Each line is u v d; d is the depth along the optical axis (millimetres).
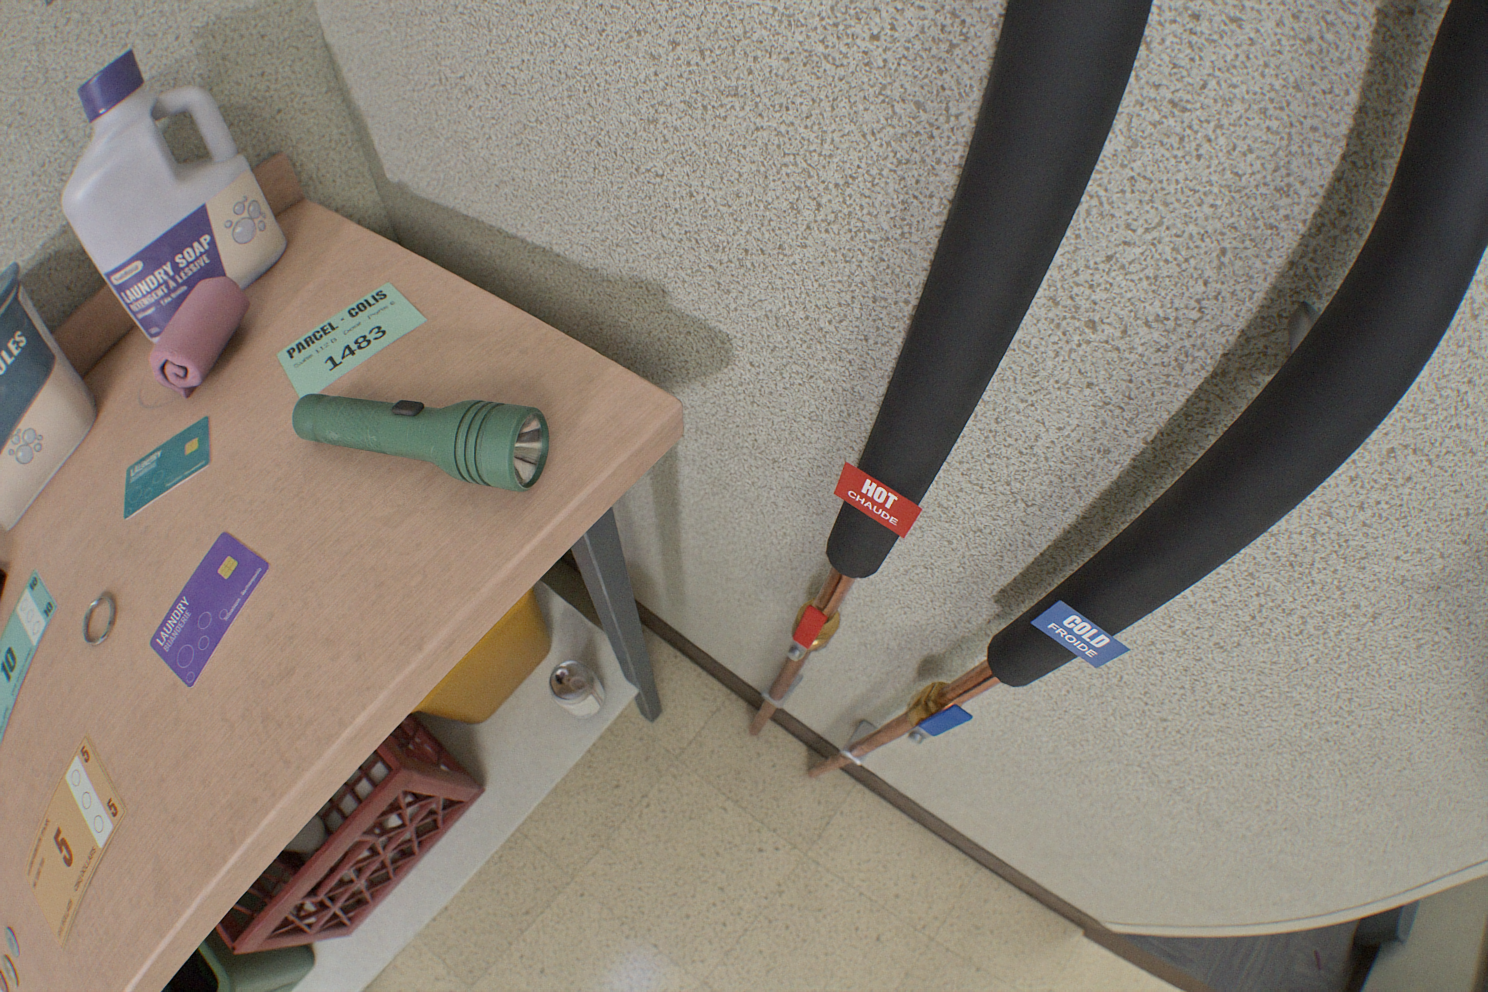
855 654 655
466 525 298
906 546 449
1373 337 88
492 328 375
